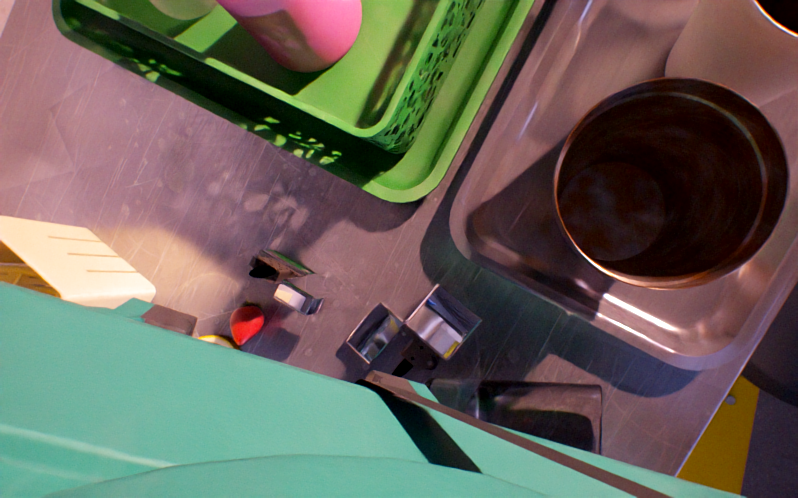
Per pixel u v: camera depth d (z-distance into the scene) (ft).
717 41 0.728
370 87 1.130
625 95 0.682
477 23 1.088
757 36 0.642
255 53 1.192
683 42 0.863
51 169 1.354
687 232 0.865
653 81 0.643
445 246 1.117
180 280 1.268
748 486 3.401
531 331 1.076
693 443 1.007
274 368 0.232
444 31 0.903
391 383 0.399
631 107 0.730
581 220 1.032
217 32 1.215
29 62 1.369
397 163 1.130
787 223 0.933
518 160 1.071
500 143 1.028
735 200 0.730
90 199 1.327
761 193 0.664
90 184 1.326
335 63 1.148
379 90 1.125
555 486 0.215
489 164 1.033
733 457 3.384
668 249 0.893
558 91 1.052
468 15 0.997
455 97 1.098
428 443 0.211
